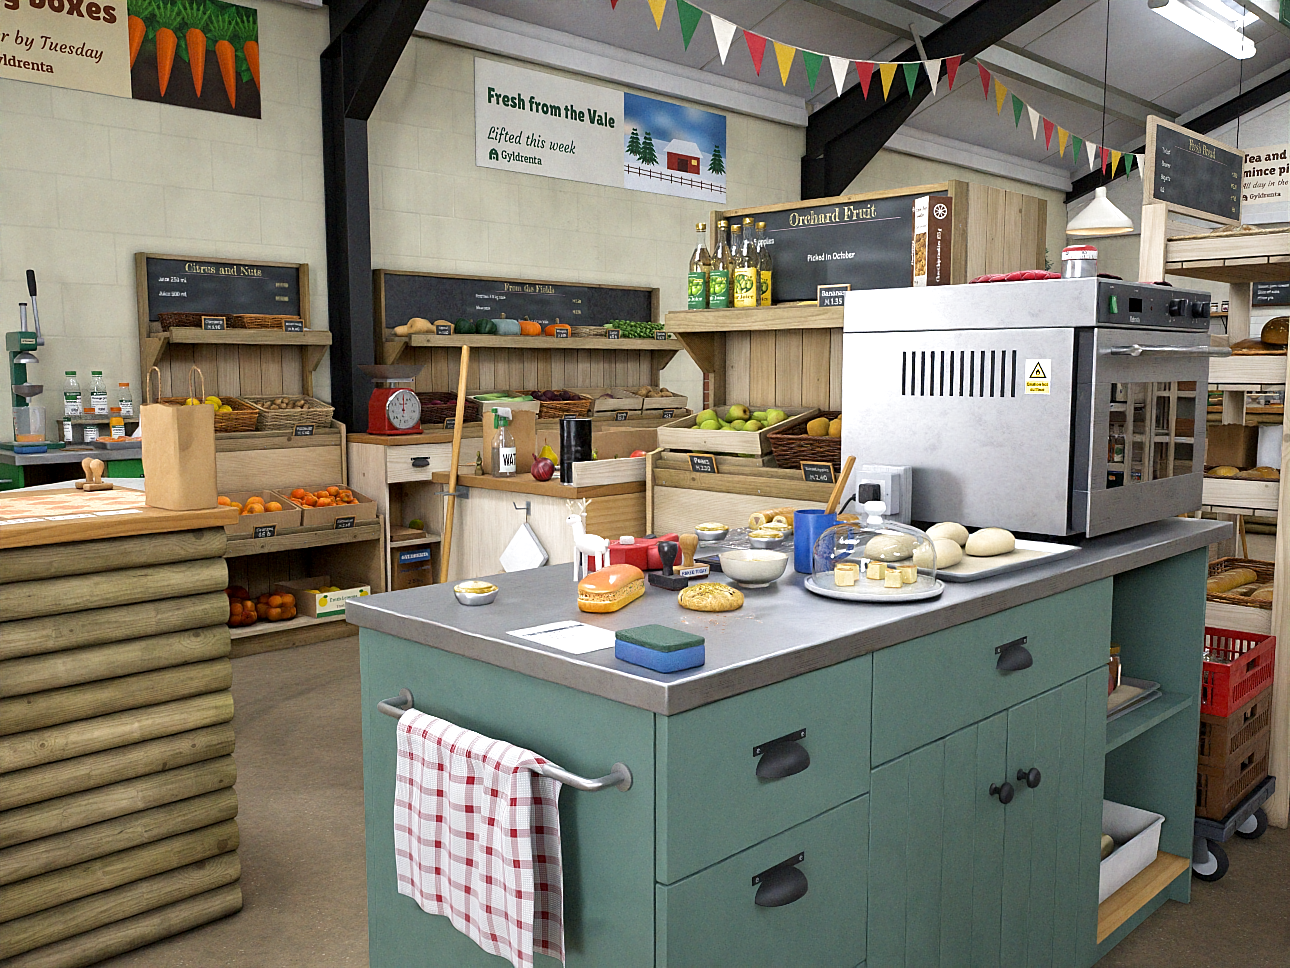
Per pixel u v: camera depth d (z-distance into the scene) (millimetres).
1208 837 2657
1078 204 11310
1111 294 2097
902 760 1619
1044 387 2143
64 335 4828
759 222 3500
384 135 5846
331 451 5372
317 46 5546
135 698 2344
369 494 5340
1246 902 2605
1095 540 2231
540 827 1381
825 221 3429
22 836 2210
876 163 8984
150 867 2394
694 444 3446
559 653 1358
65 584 2236
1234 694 2664
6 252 4647
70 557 2231
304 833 2999
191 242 5182
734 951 1375
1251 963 2339
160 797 2397
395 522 5748
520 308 6535
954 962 1776
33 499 2601
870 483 2297
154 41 4994
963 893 1780
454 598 1682
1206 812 2673
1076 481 2127
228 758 2512
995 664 1797
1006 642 1818
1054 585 1882
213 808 2483
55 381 4817
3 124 4604
